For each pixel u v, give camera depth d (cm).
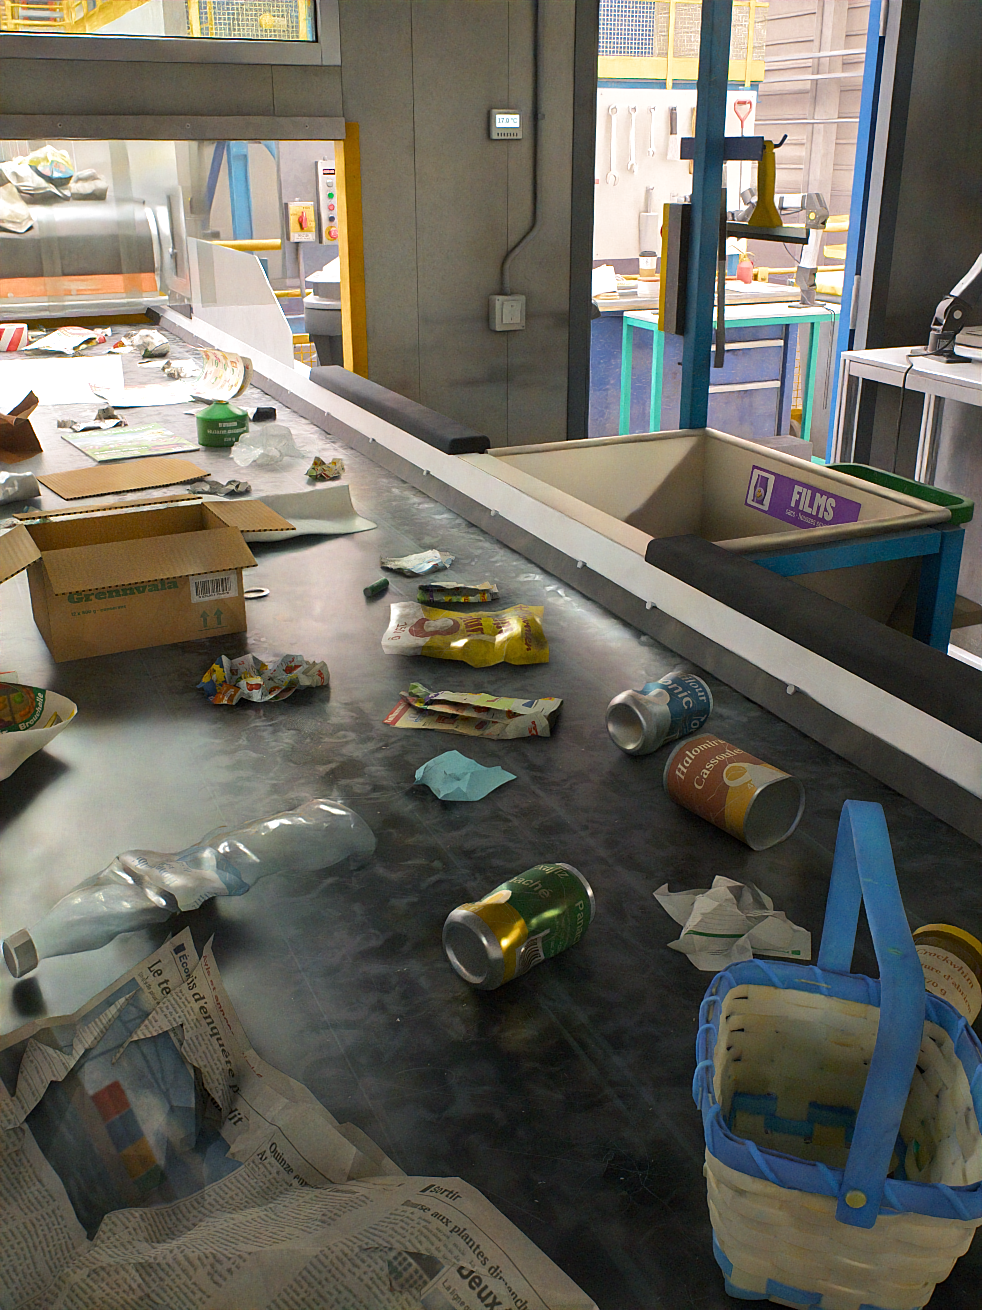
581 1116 81.9
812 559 176.7
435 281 306.8
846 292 372.0
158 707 141.8
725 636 151.1
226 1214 73.3
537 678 149.4
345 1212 69.8
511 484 205.0
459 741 133.6
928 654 128.5
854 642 131.9
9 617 169.0
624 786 124.2
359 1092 84.0
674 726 129.5
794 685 138.1
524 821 117.8
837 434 348.4
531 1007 92.3
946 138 354.0
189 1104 81.1
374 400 258.8
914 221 359.0
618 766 128.2
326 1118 81.8
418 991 94.1
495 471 213.2
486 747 132.3
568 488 232.6
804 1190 62.0
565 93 304.3
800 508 217.8
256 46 272.2
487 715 137.0
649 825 117.0
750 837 111.5
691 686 132.6
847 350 376.2
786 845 113.7
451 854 112.3
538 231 313.4
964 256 370.6
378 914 103.5
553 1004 92.6
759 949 98.8
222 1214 73.5
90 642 155.1
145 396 315.9
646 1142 79.8
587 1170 77.6
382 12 280.8
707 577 154.4
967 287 322.1
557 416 333.1
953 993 84.7
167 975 86.2
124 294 437.8
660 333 511.6
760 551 177.9
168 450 259.4
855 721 130.6
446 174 299.0
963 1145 68.2
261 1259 65.8
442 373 315.6
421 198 298.5
